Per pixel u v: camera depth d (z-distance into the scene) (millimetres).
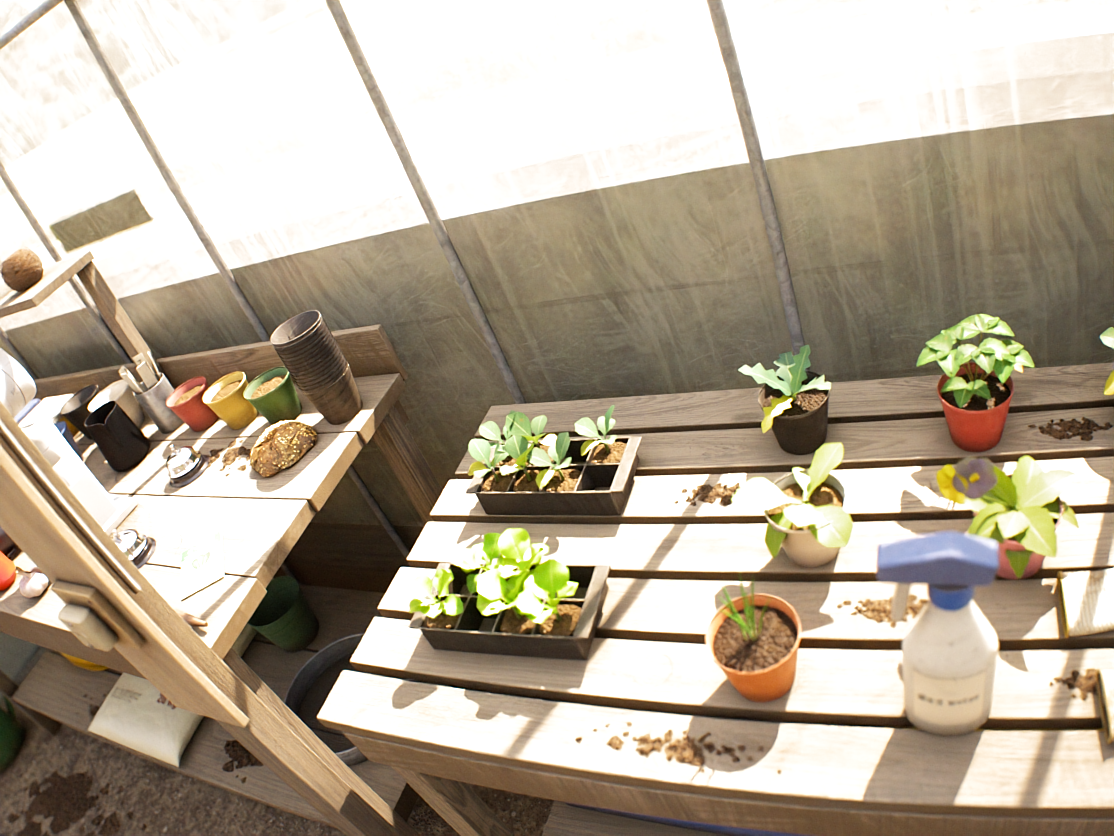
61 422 1555
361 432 1255
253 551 1088
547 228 1264
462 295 1413
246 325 1667
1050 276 1017
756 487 844
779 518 826
